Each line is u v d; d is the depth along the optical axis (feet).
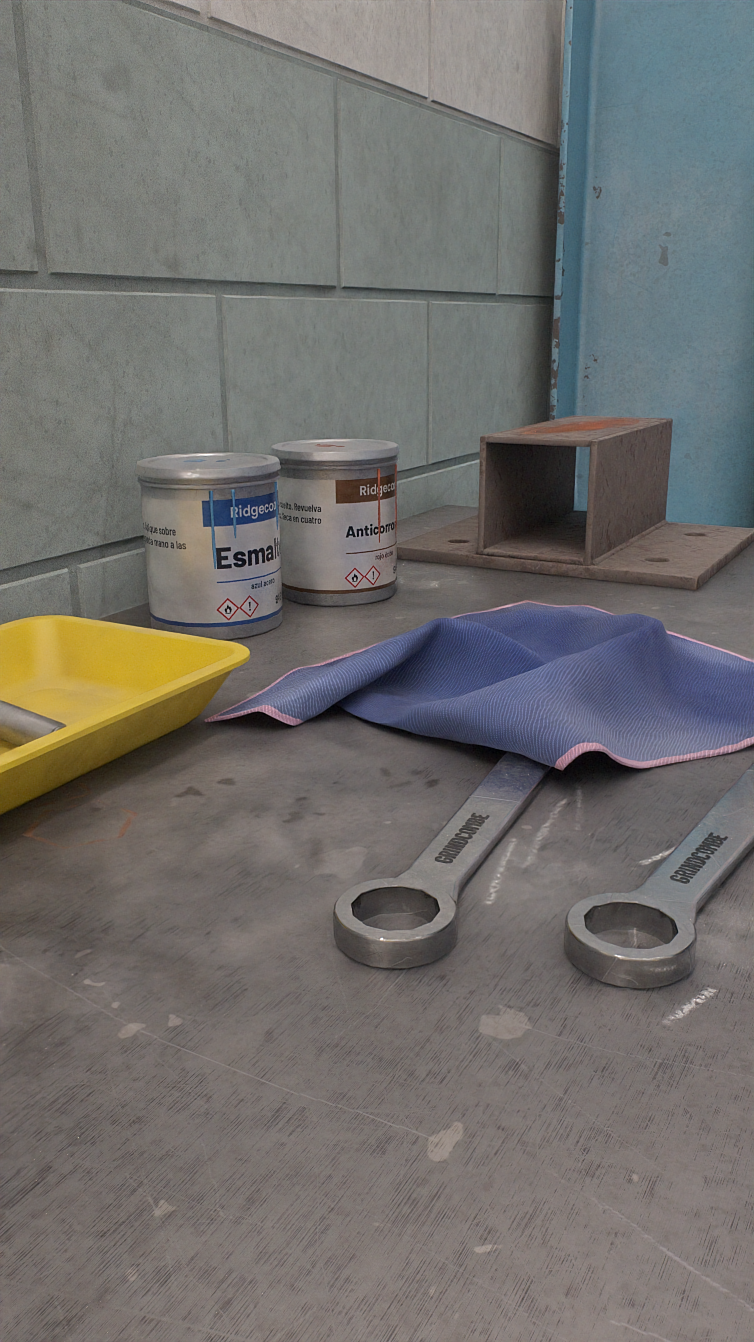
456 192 4.175
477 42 4.148
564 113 4.577
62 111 2.453
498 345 4.724
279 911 1.379
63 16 2.417
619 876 1.457
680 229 4.717
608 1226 0.893
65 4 2.417
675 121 4.610
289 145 3.209
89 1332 0.804
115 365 2.714
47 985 1.229
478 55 4.171
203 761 1.859
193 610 2.547
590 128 4.779
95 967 1.263
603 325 4.994
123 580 2.853
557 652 2.354
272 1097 1.047
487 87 4.276
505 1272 0.850
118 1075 1.080
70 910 1.387
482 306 4.526
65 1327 0.808
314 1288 0.838
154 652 2.147
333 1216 0.906
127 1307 0.824
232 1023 1.158
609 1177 0.944
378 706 2.035
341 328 3.601
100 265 2.621
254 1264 0.860
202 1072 1.083
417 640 2.105
